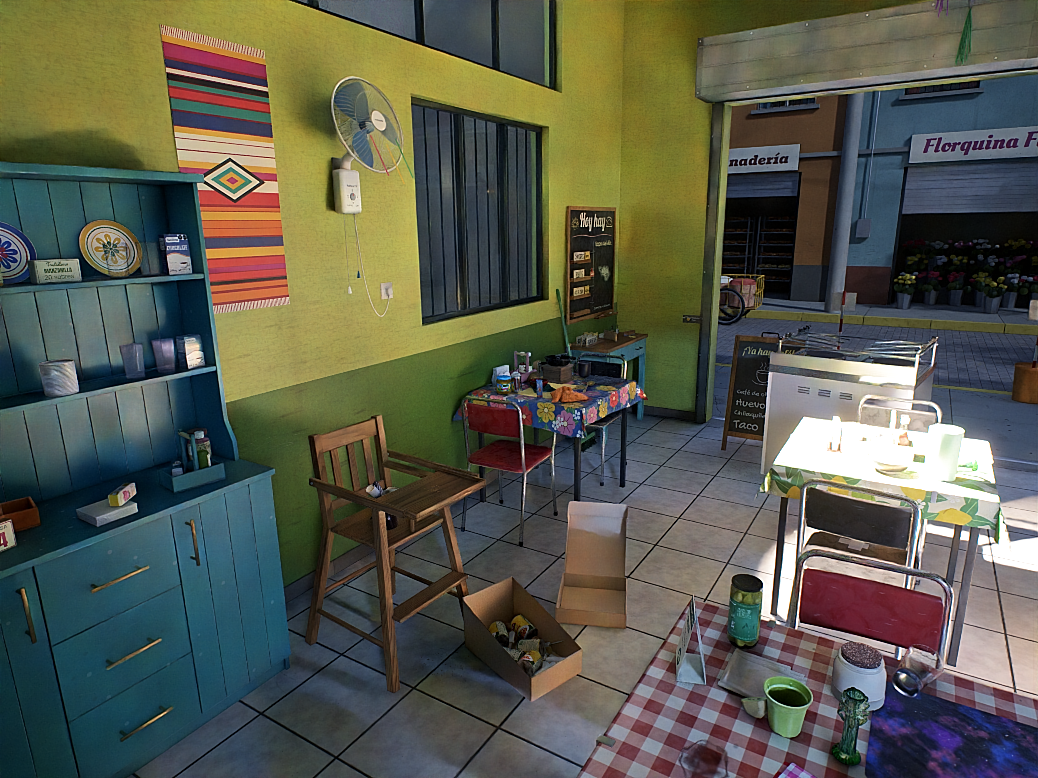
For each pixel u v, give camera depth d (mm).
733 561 3461
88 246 2175
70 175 1938
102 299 2251
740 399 5083
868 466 2741
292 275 2935
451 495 2440
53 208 2094
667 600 3110
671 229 5659
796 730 1298
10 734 1803
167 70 2357
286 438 3015
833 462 2791
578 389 4080
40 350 2111
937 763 1236
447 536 2766
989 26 3957
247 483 2348
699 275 5617
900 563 2533
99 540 1932
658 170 5608
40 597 1827
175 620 2185
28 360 2085
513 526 3895
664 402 6043
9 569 1743
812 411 3961
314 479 2591
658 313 5887
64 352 2171
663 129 5511
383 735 2306
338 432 2689
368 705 2451
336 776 2136
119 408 2344
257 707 2448
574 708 2423
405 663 2685
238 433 2794
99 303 2247
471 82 3856
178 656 2211
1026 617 2943
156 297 2409
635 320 6020
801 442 3049
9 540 1845
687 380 5879
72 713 1938
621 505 3320
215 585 2300
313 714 2409
